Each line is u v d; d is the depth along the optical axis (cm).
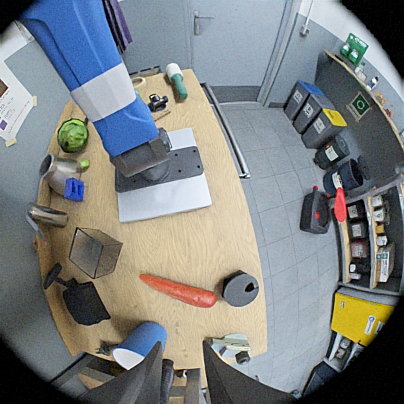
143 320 21.9
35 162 28.9
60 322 17.1
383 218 35.5
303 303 77.5
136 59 77.2
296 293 83.3
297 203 110.9
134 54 72.4
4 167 16.2
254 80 120.7
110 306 23.0
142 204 28.5
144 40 63.2
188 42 76.7
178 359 17.3
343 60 41.2
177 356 17.8
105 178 33.2
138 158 16.9
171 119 37.5
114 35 38.8
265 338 17.6
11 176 18.9
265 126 140.0
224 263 25.5
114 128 11.6
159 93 42.2
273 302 84.5
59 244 28.2
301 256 94.9
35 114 26.6
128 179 29.4
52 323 15.4
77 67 5.4
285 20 42.8
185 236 27.8
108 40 5.0
